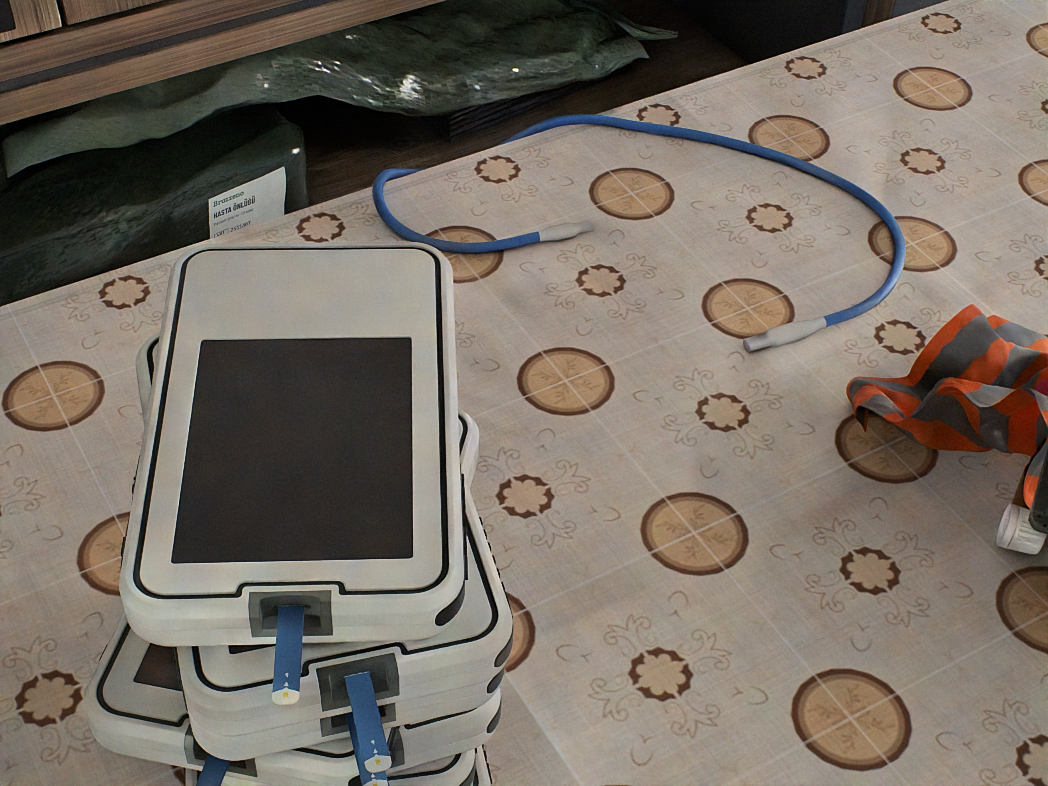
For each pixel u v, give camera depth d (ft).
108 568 2.398
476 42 3.998
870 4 4.176
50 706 2.216
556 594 2.382
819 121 3.312
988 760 2.188
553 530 2.474
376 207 3.034
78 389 2.678
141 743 1.814
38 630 2.311
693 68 4.552
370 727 1.637
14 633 2.306
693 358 2.771
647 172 3.167
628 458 2.591
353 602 1.628
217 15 3.120
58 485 2.519
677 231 3.031
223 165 3.680
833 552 2.455
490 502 2.514
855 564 2.438
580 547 2.450
